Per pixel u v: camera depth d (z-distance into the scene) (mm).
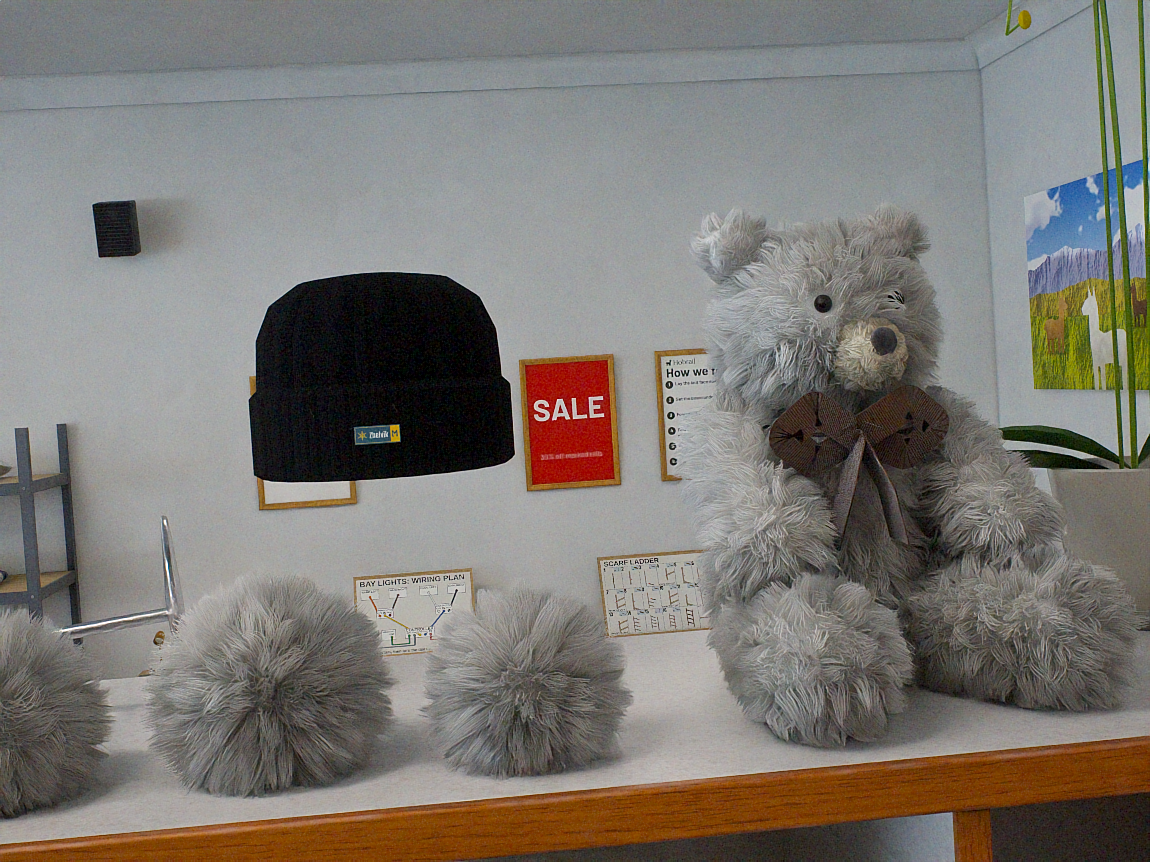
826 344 890
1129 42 4230
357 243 5121
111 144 5018
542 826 727
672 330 5255
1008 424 5316
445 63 5058
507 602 825
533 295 5195
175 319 5060
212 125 5053
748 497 847
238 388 5091
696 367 5246
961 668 881
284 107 5078
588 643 775
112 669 5074
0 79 4872
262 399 944
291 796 761
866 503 901
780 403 911
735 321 914
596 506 5244
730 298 921
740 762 772
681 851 1167
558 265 5202
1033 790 755
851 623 784
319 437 909
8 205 4986
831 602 800
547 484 5209
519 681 765
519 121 5170
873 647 778
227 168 5063
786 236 941
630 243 5228
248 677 776
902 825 857
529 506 5218
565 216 5199
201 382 5077
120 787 800
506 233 5178
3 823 744
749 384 921
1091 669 806
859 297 896
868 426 882
